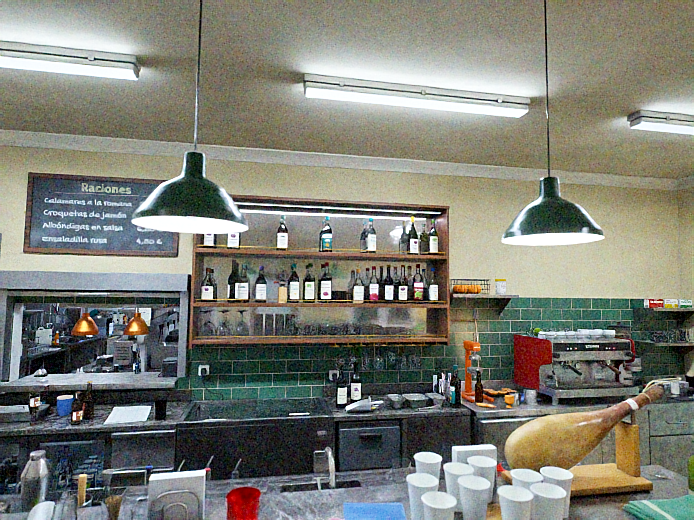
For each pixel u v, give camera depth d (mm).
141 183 3209
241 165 3372
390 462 2853
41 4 1676
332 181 3502
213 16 1736
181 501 1218
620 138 3030
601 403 3229
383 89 2265
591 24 1758
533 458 1428
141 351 4494
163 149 3239
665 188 4102
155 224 1252
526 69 2116
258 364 3291
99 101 2535
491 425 2935
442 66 2098
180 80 2269
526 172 3795
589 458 3118
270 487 1780
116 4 1670
